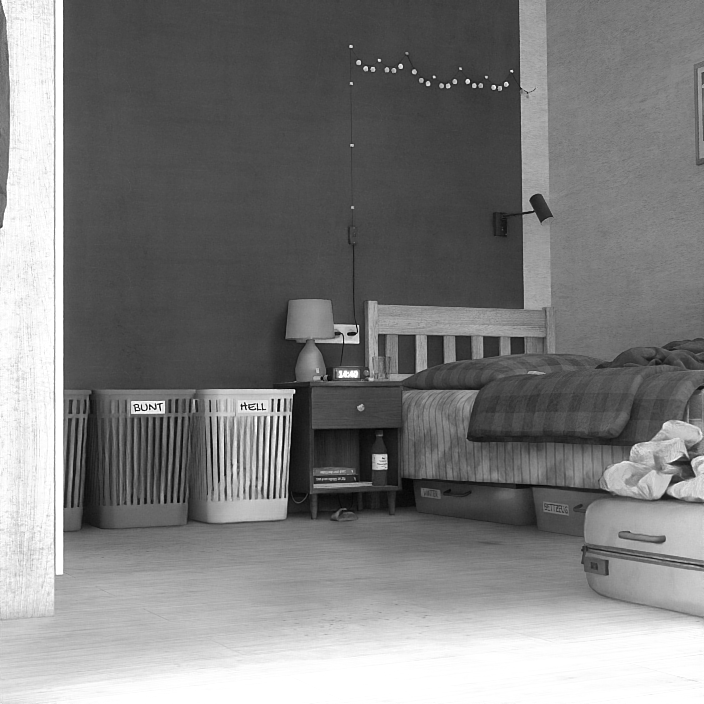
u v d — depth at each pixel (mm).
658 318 5142
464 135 5638
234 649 2222
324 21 5346
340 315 5322
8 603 2566
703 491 2549
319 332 4951
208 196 5077
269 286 5181
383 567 3348
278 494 4786
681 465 2747
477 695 1848
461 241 5607
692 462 2702
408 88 5518
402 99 5502
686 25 5010
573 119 5671
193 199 5048
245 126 5163
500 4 5755
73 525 4433
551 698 1824
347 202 5359
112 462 4500
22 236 2610
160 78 5007
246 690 1896
